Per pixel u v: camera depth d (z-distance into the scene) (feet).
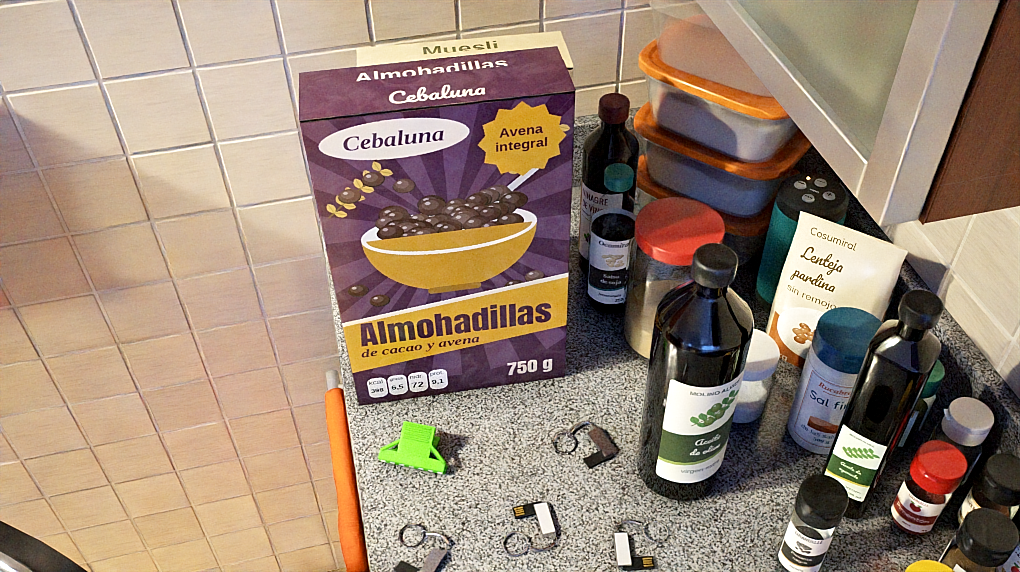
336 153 2.525
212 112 3.535
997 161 1.252
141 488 4.925
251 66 3.445
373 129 2.491
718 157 3.371
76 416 4.464
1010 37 1.109
